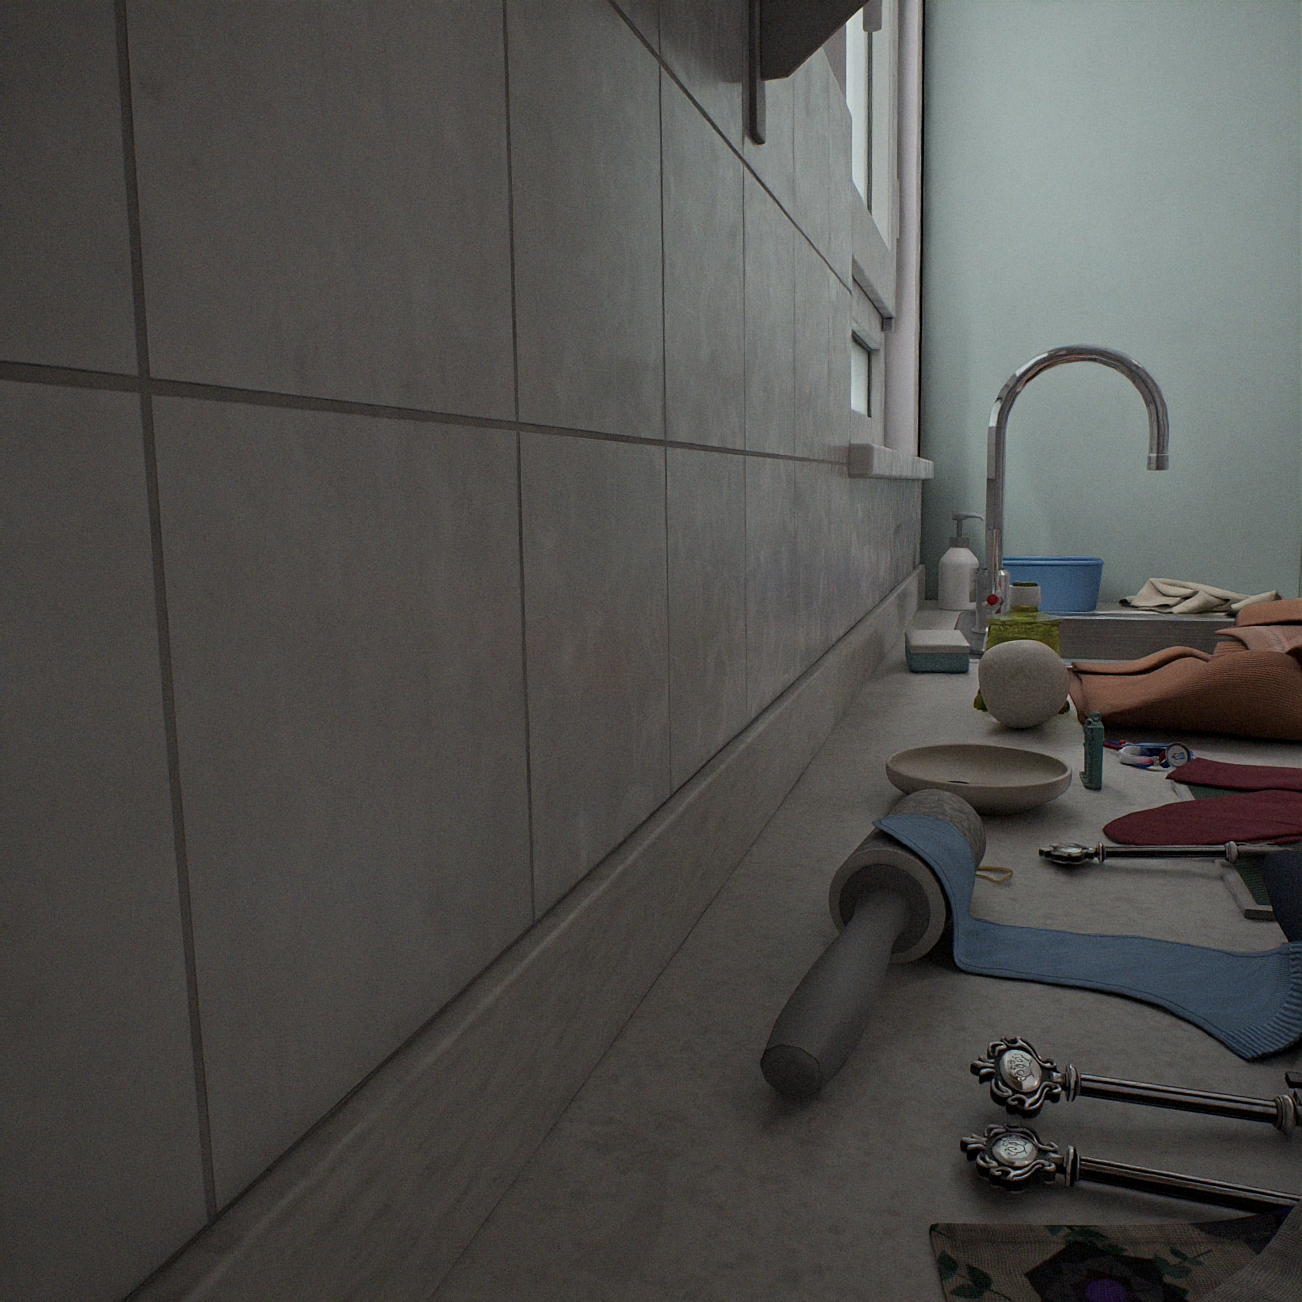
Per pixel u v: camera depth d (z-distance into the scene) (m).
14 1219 0.163
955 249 1.828
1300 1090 0.344
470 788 0.304
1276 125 1.672
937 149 1.815
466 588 0.299
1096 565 1.683
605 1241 0.294
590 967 0.375
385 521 0.259
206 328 0.199
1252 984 0.427
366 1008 0.256
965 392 1.855
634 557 0.434
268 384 0.216
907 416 1.794
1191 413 1.761
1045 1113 0.350
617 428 0.411
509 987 0.312
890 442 1.808
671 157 0.467
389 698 0.263
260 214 0.212
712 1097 0.363
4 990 0.161
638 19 0.421
